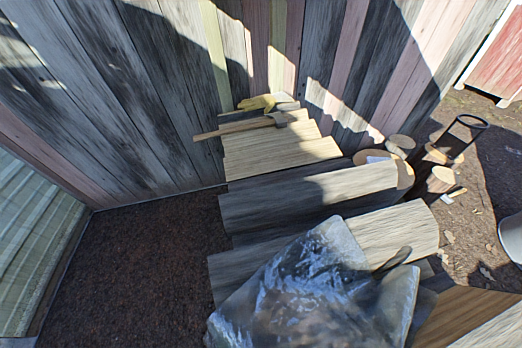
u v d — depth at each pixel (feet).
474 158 5.277
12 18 1.988
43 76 2.542
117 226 4.860
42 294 3.410
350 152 5.598
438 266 3.397
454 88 8.721
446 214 4.137
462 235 3.746
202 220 4.753
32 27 2.112
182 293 3.567
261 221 1.144
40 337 3.142
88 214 5.094
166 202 5.313
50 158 3.595
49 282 3.631
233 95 3.453
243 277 0.809
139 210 5.191
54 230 4.028
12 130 2.995
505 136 5.832
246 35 2.754
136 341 3.056
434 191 3.770
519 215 3.382
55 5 2.026
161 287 3.679
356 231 0.881
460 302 0.711
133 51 2.597
